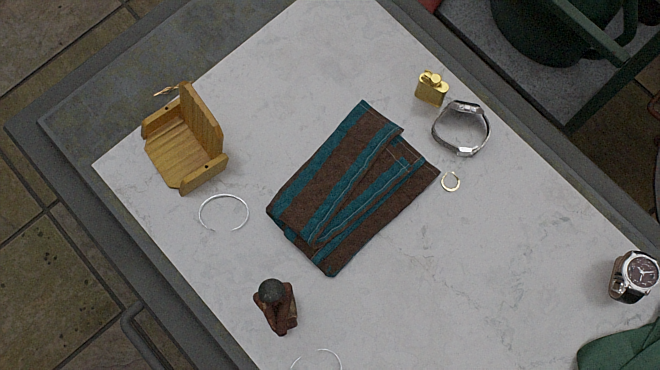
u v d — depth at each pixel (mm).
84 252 1348
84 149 806
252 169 786
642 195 1332
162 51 839
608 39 970
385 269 745
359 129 774
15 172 1409
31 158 823
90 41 1484
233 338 735
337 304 737
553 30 1143
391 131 768
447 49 840
